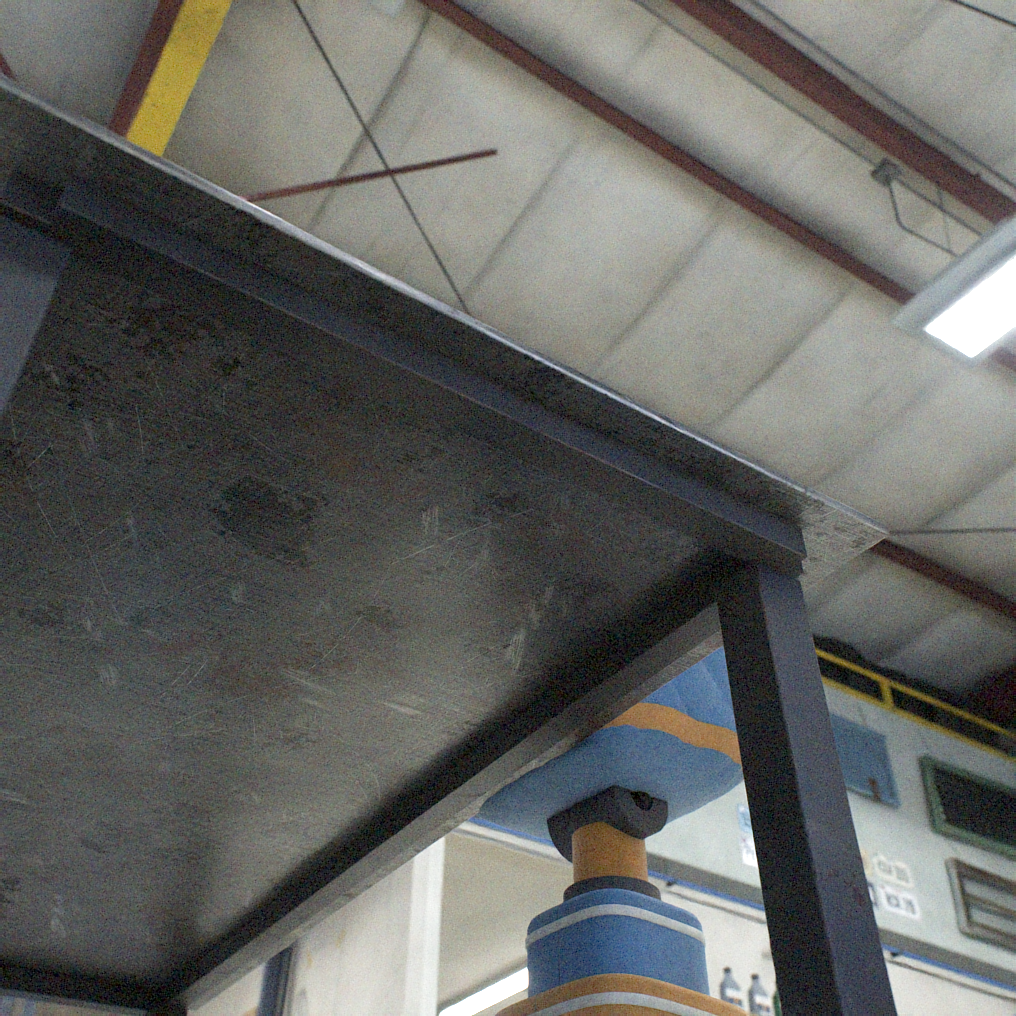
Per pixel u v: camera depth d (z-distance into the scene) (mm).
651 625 1212
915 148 5509
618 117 5325
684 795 1530
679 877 5502
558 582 1175
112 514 1099
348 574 1169
